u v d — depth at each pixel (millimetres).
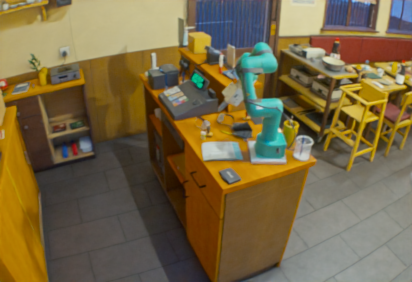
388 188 2784
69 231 2278
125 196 2648
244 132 1743
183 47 2645
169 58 3141
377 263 2066
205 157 1564
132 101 3220
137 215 2475
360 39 4043
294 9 3415
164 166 2435
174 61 3182
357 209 2560
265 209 1629
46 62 2606
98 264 2053
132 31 2826
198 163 1630
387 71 3629
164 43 3031
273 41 3480
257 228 1694
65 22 2495
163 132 2271
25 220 1715
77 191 2662
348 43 3985
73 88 2846
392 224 2389
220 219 1529
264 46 1451
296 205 1743
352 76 3026
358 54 4182
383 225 2387
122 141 3333
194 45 2323
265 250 1871
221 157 1559
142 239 2276
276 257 1990
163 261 2121
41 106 2511
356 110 2972
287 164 1547
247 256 1817
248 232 1678
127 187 2743
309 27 3640
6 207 1380
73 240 2209
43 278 1697
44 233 2231
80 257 2086
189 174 1813
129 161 3052
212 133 1734
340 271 2037
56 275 1928
